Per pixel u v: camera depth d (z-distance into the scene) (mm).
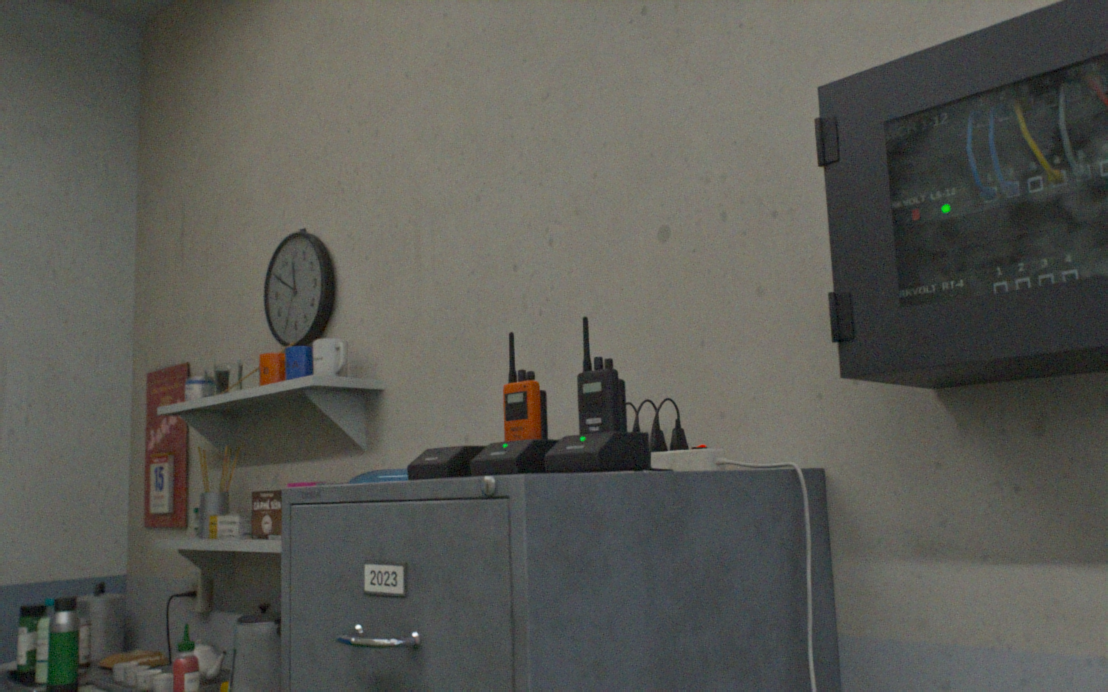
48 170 3063
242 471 2598
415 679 1021
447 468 1279
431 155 2104
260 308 2597
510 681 918
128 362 3174
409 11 2206
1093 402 1139
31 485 2911
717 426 1516
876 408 1331
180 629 2787
